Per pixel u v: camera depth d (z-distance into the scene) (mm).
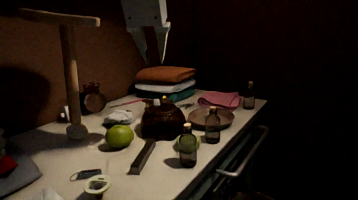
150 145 529
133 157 522
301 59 1059
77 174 471
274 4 1054
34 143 610
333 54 981
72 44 518
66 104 787
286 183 1321
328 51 987
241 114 735
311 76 1057
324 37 980
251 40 1174
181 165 484
